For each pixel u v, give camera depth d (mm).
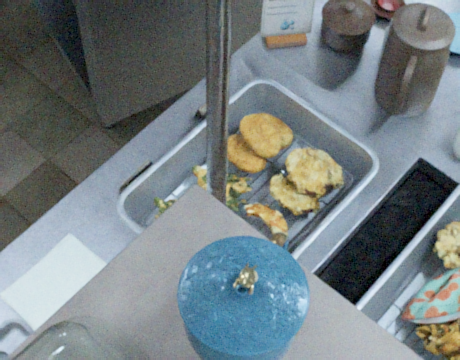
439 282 1420
